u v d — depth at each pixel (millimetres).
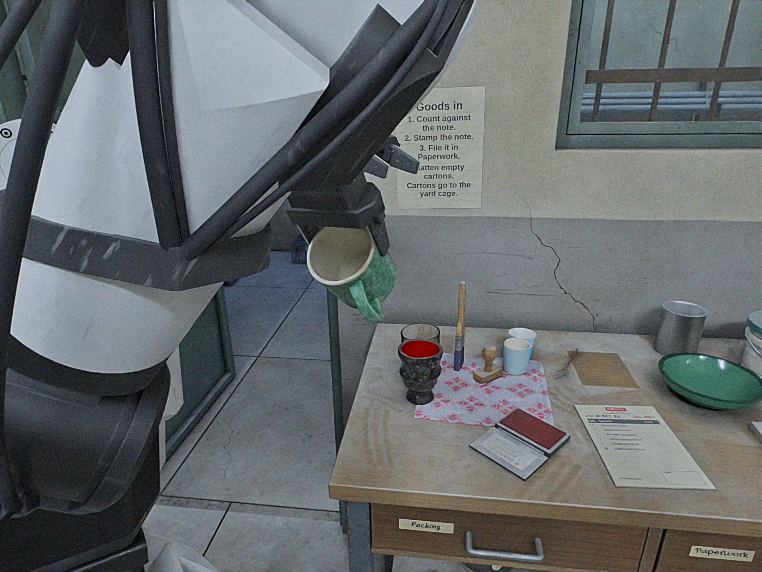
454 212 1186
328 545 1665
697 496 735
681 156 1077
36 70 136
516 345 1069
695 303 1194
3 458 207
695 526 708
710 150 1075
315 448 2118
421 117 1114
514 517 783
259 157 176
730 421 898
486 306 1266
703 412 924
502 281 1235
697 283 1176
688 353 1028
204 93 157
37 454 251
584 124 1126
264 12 183
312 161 172
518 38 1032
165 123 156
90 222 180
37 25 1372
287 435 2201
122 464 269
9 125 369
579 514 727
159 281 181
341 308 1320
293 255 4625
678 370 1013
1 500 239
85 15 154
